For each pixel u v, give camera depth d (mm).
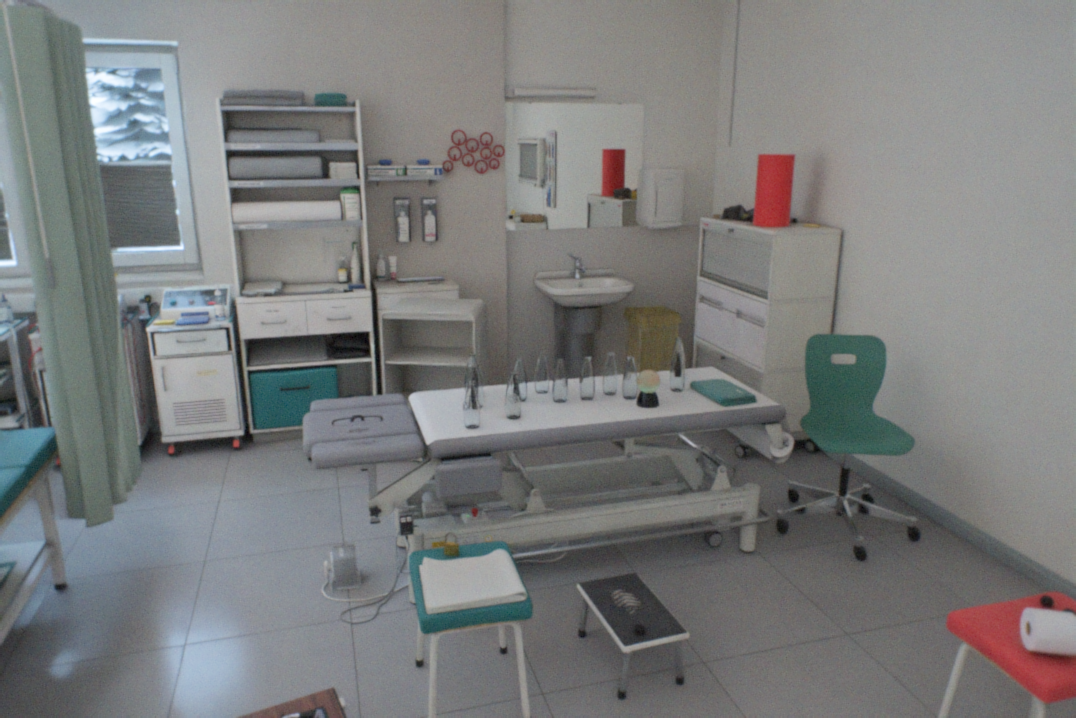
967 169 3459
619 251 5557
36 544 3132
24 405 4266
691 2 5245
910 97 3751
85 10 4267
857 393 3755
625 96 5288
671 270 5706
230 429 4561
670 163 5499
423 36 4769
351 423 3084
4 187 4561
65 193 2814
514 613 2339
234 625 2975
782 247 4199
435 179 4869
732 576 3304
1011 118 3225
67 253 2850
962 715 2508
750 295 4439
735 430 3604
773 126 4862
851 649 2832
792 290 4286
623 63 5226
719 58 5398
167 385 4402
